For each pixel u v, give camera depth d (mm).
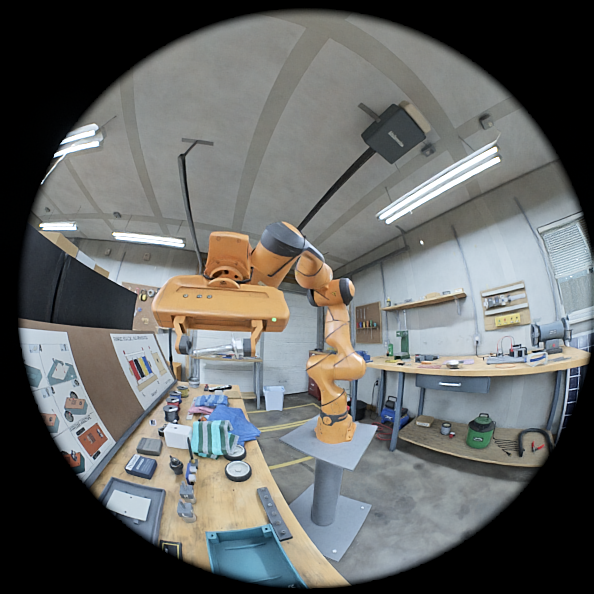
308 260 472
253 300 224
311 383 2771
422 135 510
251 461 265
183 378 2020
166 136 571
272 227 303
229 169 1091
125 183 782
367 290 2528
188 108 432
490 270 927
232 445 296
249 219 1845
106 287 328
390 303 1985
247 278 274
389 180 1170
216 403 499
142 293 1892
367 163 1038
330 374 582
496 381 710
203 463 211
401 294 1947
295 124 741
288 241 301
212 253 223
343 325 663
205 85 313
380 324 2174
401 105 397
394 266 2089
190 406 478
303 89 472
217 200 1455
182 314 165
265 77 366
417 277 1747
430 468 598
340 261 3005
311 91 486
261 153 978
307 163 1100
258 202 1566
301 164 1111
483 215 930
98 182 536
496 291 847
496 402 633
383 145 668
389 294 2128
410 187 1187
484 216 922
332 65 292
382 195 1376
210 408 488
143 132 424
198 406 462
